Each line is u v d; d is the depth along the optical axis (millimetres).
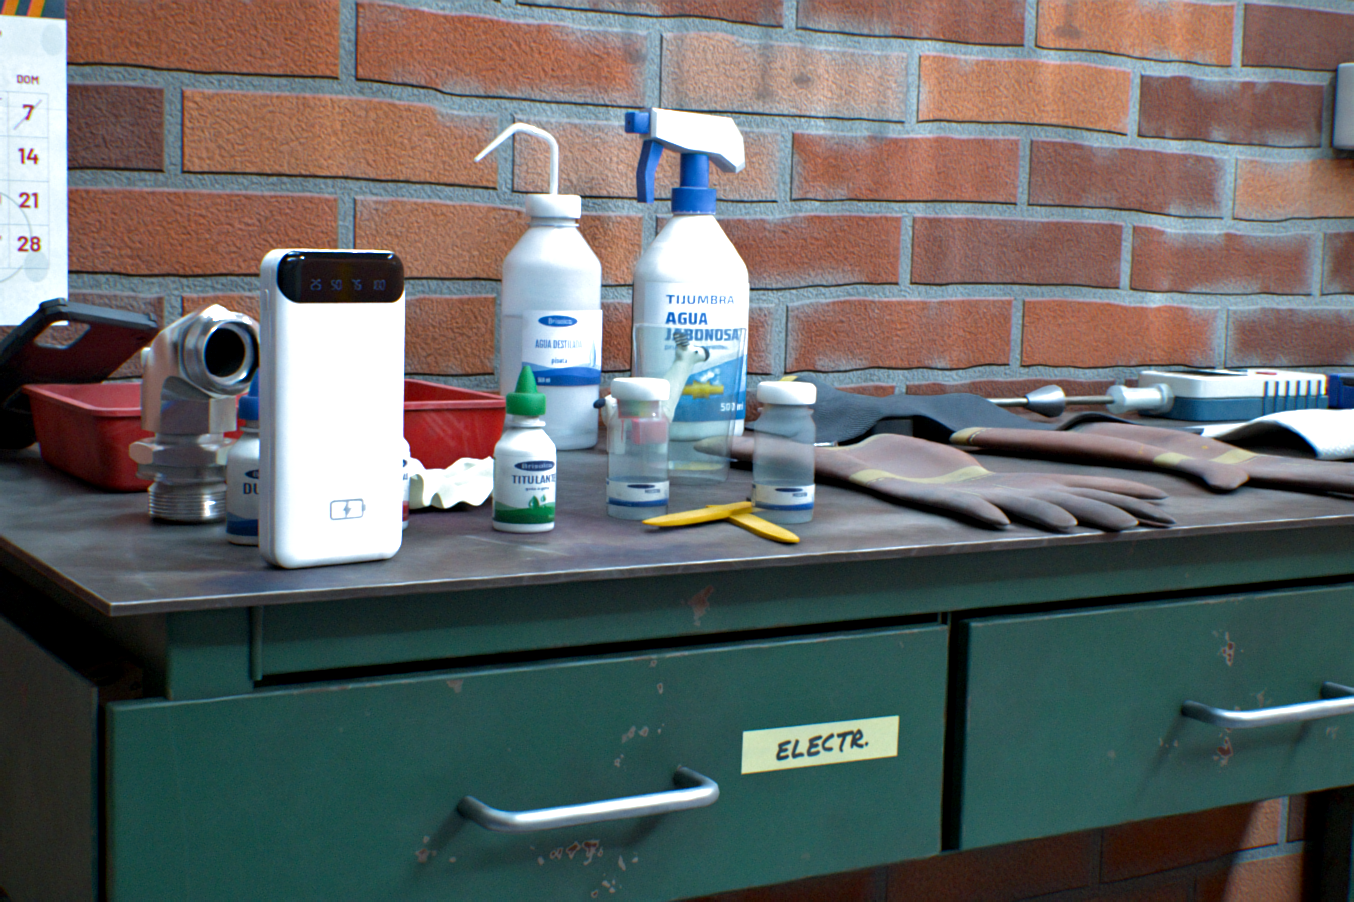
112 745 871
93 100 1393
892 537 1070
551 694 980
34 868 978
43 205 1382
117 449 1145
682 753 1023
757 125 1674
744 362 1546
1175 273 1936
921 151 1764
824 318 1730
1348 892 2087
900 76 1744
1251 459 1433
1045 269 1852
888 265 1759
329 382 920
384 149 1507
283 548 914
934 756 1109
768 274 1696
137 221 1418
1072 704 1158
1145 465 1418
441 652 952
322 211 1487
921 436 1577
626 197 1618
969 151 1792
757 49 1666
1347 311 2066
